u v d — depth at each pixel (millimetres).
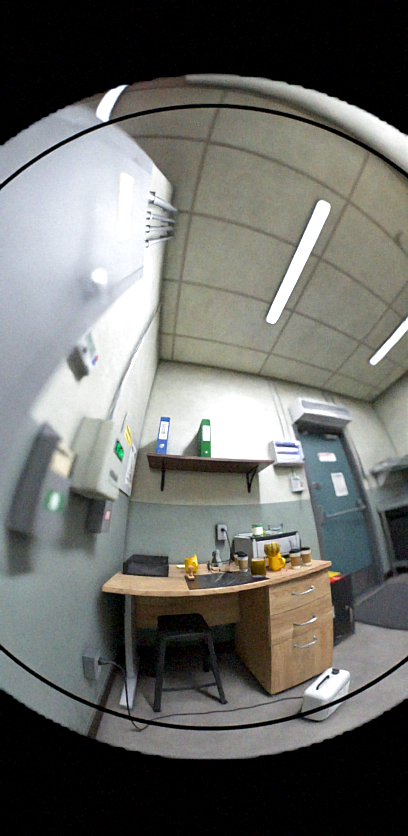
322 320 1708
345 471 1939
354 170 419
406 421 2214
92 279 236
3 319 101
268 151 478
